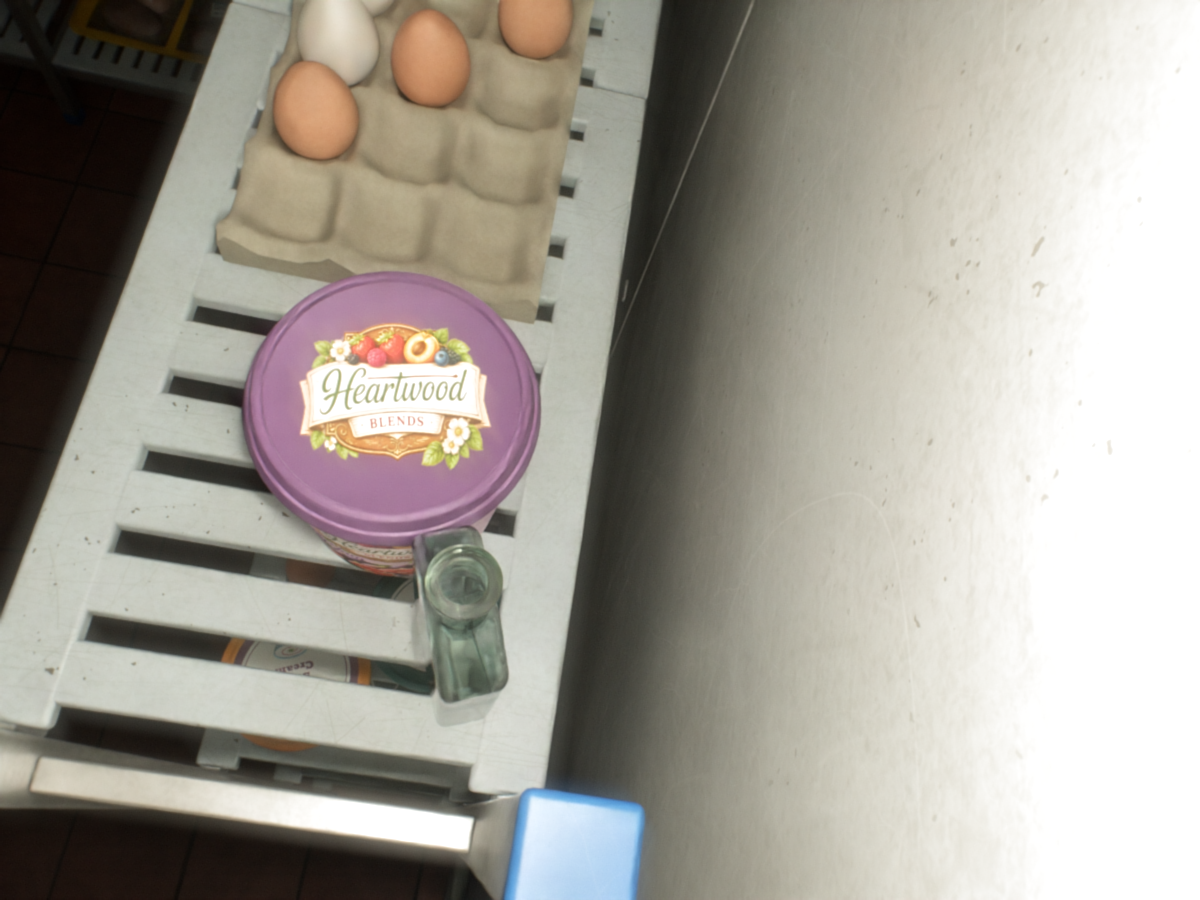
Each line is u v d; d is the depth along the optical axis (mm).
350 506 353
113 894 1694
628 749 501
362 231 507
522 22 534
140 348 475
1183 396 140
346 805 439
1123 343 156
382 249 512
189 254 497
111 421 460
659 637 476
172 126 2244
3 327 2011
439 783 839
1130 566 145
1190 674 129
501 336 387
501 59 547
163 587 438
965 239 221
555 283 528
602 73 584
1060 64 194
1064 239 180
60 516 441
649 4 609
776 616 304
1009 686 170
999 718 171
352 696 436
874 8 323
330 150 502
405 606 454
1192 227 145
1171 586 135
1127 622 143
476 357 382
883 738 214
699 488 450
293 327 373
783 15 465
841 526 263
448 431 369
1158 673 135
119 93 2251
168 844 1736
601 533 784
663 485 545
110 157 2189
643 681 495
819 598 269
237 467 1993
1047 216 187
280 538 455
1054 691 157
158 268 491
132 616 433
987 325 203
